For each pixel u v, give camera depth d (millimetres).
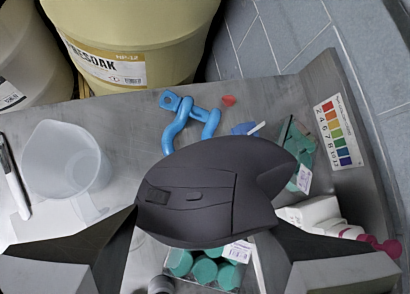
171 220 109
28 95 760
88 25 498
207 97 416
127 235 106
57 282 57
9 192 303
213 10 642
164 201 117
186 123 396
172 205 112
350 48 366
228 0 763
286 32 518
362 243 80
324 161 449
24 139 325
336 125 404
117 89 821
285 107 454
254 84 447
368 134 370
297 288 66
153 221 116
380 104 336
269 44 598
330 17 392
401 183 323
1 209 295
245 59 743
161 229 111
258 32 633
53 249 72
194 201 108
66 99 1012
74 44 609
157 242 343
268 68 626
